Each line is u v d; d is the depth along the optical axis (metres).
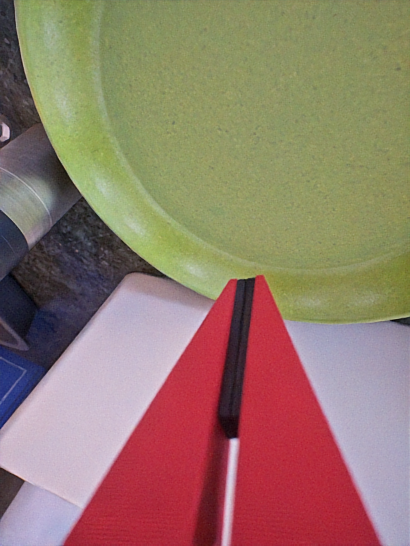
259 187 0.182
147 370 0.222
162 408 0.050
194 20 0.139
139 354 0.232
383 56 0.125
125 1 0.144
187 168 0.191
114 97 0.176
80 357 0.239
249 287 0.072
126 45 0.156
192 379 0.054
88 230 0.281
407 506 0.157
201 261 0.230
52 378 0.231
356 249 0.187
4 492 0.641
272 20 0.129
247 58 0.141
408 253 0.174
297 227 0.191
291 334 0.223
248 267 0.225
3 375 0.642
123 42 0.155
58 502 0.440
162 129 0.179
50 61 0.158
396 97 0.132
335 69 0.133
